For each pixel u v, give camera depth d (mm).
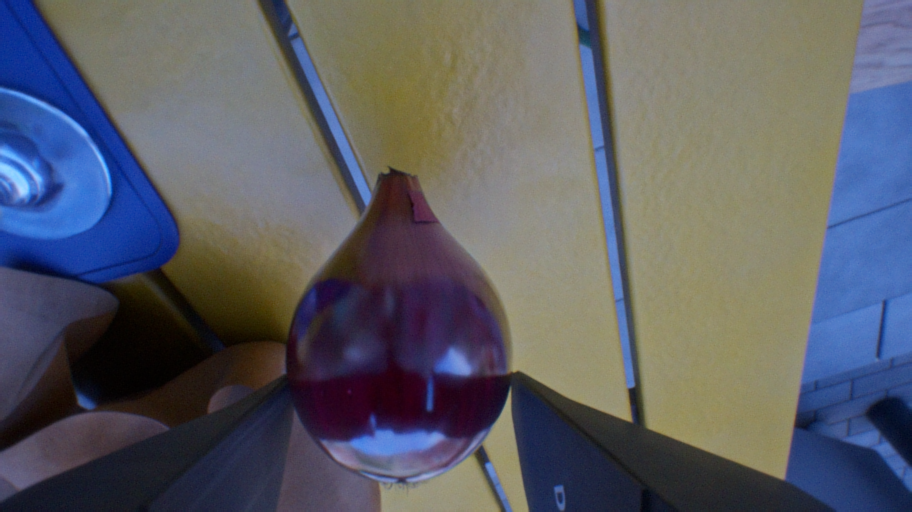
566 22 152
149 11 143
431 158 174
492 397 116
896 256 1184
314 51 152
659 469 75
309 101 164
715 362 246
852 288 1234
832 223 1115
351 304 110
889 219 1120
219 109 160
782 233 204
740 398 264
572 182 184
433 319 109
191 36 147
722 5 152
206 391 188
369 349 106
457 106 164
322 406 110
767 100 171
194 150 167
